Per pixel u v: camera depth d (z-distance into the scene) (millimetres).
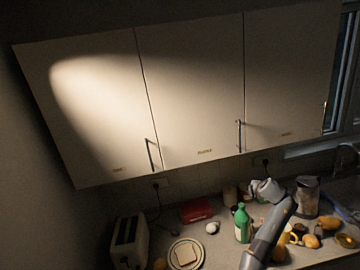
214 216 1251
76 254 872
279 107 896
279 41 784
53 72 694
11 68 698
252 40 766
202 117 851
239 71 803
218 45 752
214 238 1104
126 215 1122
